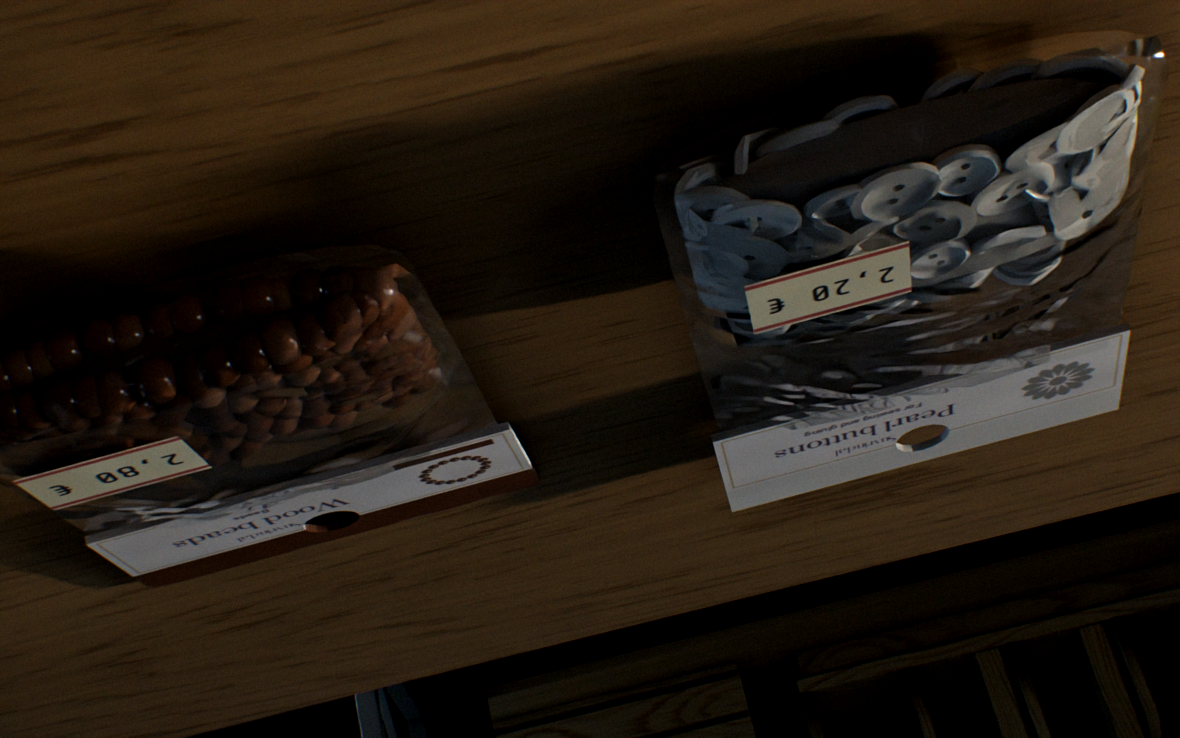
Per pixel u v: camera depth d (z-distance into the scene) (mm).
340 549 398
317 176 288
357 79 270
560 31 271
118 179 278
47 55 253
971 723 2404
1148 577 2300
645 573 443
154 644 418
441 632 447
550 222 311
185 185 283
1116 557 2257
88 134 268
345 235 302
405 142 285
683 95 290
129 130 269
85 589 388
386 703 2436
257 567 397
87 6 247
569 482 394
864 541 455
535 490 394
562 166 299
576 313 337
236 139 276
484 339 338
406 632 443
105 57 256
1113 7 294
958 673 2307
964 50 296
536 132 290
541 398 361
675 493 410
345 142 282
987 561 2192
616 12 270
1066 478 448
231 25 255
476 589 430
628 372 360
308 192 290
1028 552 2195
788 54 287
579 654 2178
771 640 2250
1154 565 2307
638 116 292
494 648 463
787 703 2459
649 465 395
